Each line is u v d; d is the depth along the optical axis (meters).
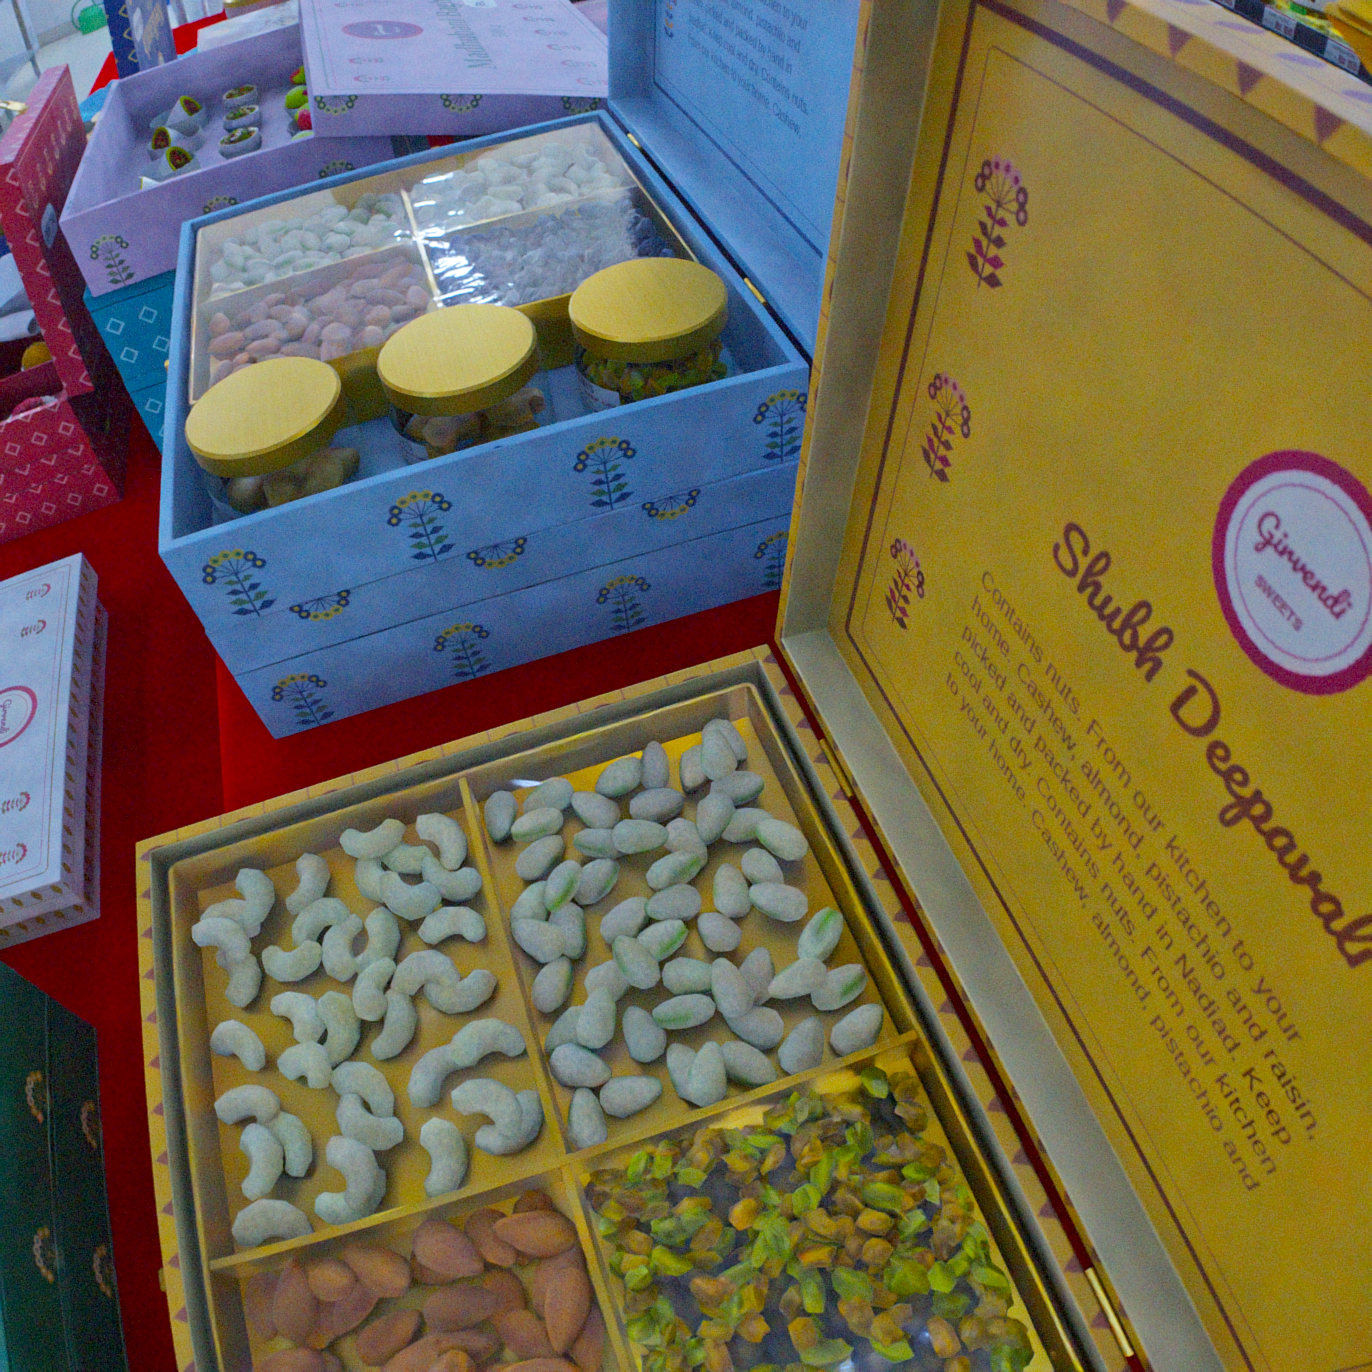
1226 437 0.166
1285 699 0.167
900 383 0.271
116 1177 0.508
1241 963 0.193
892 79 0.215
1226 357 0.160
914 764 0.324
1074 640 0.225
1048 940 0.267
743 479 0.475
